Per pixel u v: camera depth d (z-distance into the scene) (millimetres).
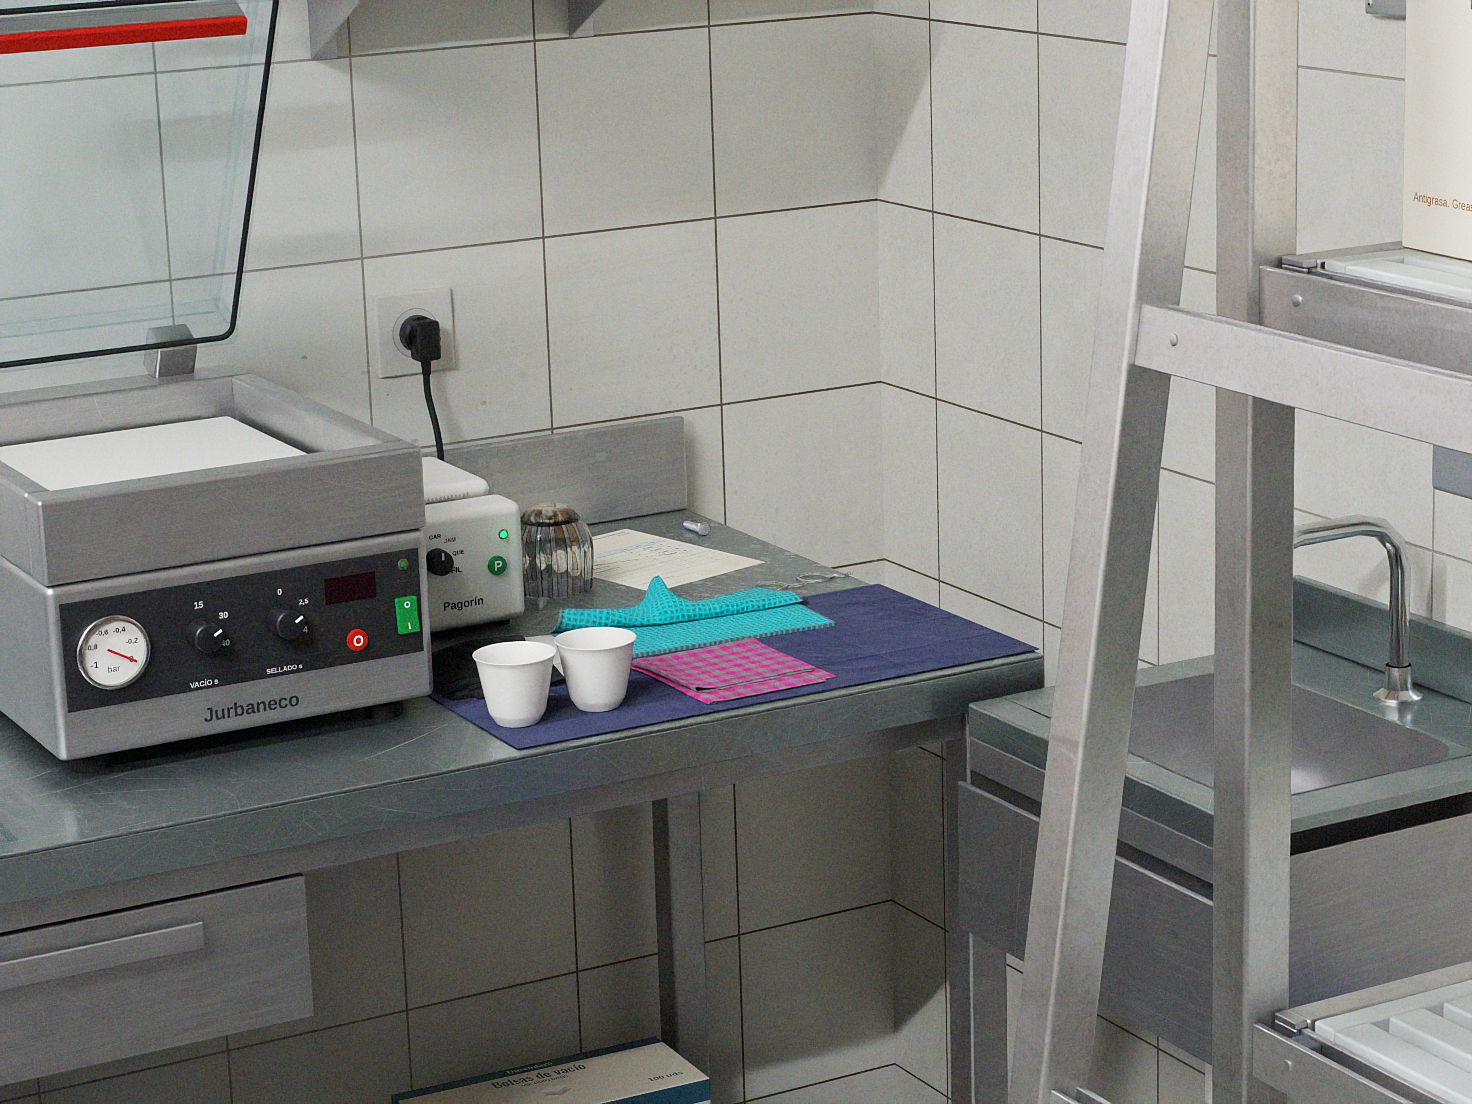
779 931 3733
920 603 3133
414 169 3332
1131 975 2697
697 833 3555
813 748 2903
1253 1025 1746
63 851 2549
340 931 3466
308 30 3248
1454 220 1623
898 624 3065
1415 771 2674
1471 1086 1650
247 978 2684
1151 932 2662
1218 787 1734
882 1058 3838
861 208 3593
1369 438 2925
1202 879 2621
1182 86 1604
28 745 2791
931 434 3573
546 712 2832
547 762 2739
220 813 2606
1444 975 1792
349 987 3484
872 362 3640
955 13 3410
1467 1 1591
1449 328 1529
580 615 3058
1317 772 2899
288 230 3281
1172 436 3185
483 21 3336
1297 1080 1719
